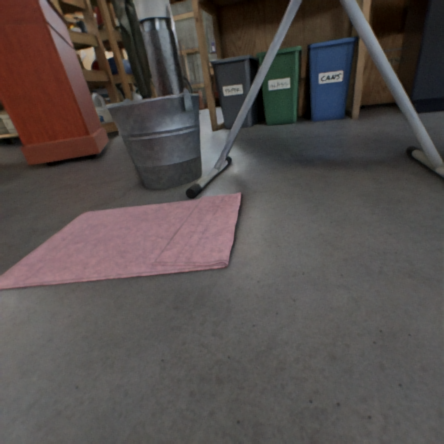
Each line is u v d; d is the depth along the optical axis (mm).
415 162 730
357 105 1623
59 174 1148
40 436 209
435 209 472
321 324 275
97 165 1238
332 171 742
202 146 1387
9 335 312
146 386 236
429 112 1520
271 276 355
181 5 5594
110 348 278
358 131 1262
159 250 448
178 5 5608
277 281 344
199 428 201
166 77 1842
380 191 574
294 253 398
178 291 349
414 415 193
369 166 745
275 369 236
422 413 193
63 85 1229
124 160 1276
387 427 188
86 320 320
